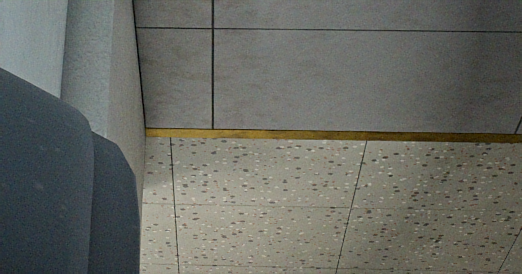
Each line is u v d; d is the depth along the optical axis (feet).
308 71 8.083
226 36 7.758
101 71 6.019
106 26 6.139
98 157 0.231
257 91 8.340
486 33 7.596
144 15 7.591
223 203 9.926
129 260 0.211
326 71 8.073
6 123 0.219
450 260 10.740
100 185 0.223
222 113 8.628
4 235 0.195
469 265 10.819
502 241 10.335
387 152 9.028
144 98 8.491
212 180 9.567
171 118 8.723
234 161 9.267
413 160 9.120
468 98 8.296
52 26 5.610
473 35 7.622
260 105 8.505
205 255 10.889
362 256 10.750
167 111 8.637
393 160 9.135
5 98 0.226
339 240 10.469
